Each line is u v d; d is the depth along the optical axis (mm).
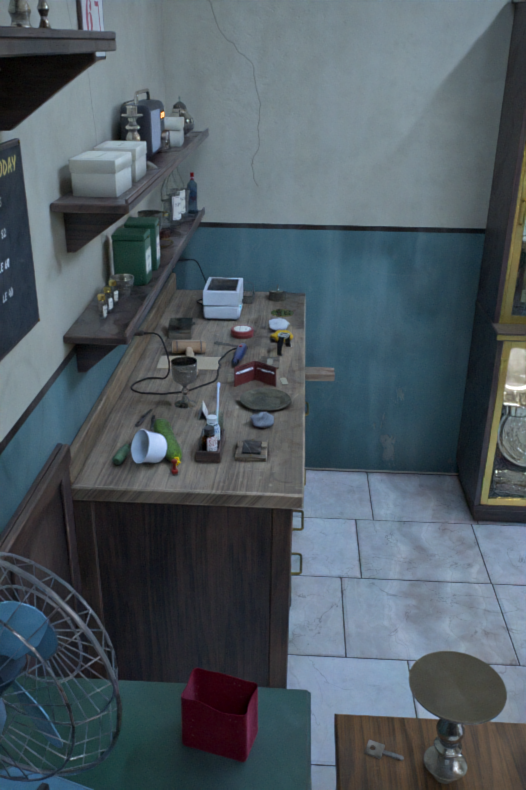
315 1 2830
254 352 2629
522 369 3310
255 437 2066
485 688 979
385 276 3234
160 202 2971
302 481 1862
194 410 2213
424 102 2949
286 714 1065
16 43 907
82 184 1719
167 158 2299
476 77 2904
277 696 1094
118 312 1936
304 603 2765
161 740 1023
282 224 3169
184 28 2891
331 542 3104
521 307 3002
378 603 2769
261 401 2268
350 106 2970
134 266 2124
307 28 2868
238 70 2940
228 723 965
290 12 2849
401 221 3137
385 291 3260
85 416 2006
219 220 3177
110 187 1716
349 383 3441
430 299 3263
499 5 2802
